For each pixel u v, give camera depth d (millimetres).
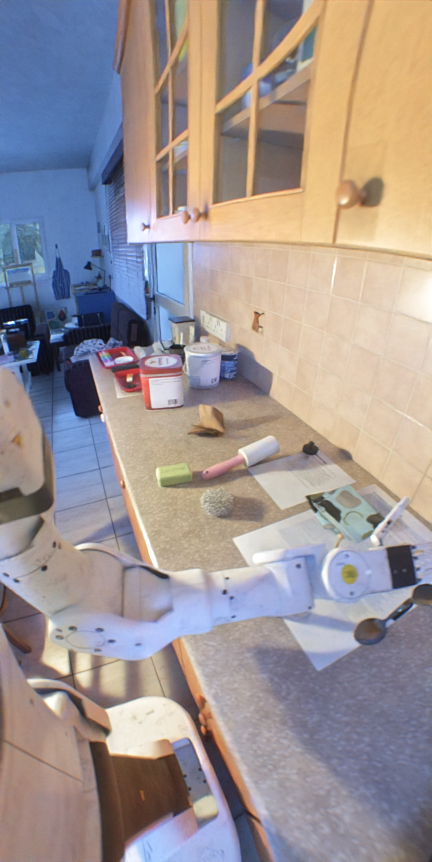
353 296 744
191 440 956
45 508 264
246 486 790
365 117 257
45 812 136
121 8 767
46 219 4767
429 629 475
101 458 2384
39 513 263
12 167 3871
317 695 403
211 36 436
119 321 3079
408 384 667
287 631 490
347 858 261
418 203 246
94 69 1866
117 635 343
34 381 3631
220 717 381
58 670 1141
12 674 150
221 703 397
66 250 5210
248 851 716
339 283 772
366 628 485
